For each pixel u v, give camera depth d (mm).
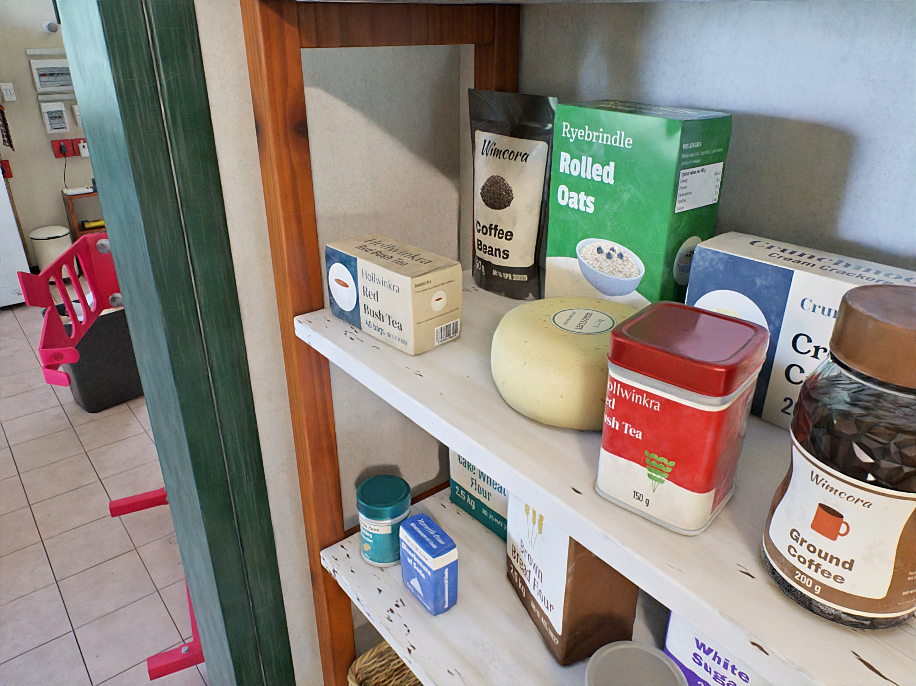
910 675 324
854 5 516
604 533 413
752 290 503
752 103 597
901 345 291
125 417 3293
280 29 603
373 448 1014
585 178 603
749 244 528
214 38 685
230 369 802
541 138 676
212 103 705
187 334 765
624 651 561
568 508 434
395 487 815
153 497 2552
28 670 2020
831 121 551
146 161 677
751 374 388
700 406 375
